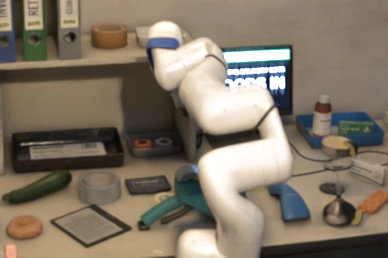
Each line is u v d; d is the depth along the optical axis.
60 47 2.025
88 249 1.808
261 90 1.429
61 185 2.045
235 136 2.347
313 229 1.917
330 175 2.195
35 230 1.841
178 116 2.365
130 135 2.349
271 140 1.402
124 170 2.194
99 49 2.131
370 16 2.447
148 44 1.671
